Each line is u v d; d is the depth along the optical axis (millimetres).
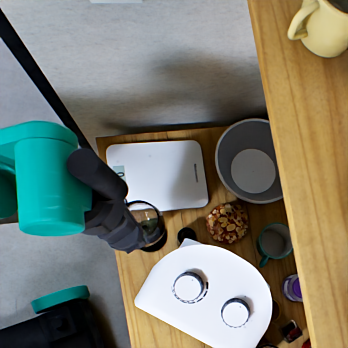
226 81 800
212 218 898
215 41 665
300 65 461
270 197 885
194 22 609
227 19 616
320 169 458
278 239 942
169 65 709
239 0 580
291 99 456
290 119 454
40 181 413
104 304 1631
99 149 865
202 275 613
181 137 909
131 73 712
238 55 718
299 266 451
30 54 613
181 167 887
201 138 920
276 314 934
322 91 466
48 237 1598
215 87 816
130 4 549
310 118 460
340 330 450
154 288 612
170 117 913
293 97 456
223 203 922
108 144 870
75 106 789
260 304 630
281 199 956
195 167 894
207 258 608
